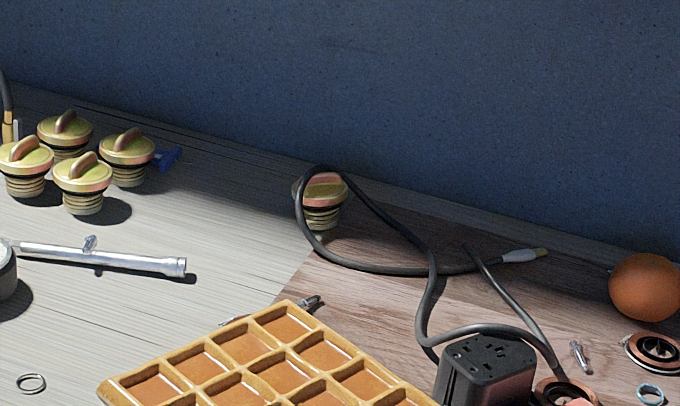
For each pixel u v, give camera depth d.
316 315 0.875
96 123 1.138
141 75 1.150
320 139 1.111
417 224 1.028
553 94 1.008
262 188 1.059
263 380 0.682
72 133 1.025
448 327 0.884
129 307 0.858
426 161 1.082
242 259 0.942
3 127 1.027
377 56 1.050
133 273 0.901
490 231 1.041
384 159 1.097
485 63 1.017
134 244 0.941
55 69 1.184
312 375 0.702
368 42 1.047
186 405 0.663
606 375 0.854
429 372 0.828
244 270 0.927
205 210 1.008
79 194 0.956
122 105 1.175
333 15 1.047
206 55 1.113
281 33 1.074
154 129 1.143
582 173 1.032
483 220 1.059
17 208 0.968
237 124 1.137
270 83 1.102
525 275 0.971
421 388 0.809
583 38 0.976
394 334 0.866
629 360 0.876
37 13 1.160
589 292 0.960
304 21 1.060
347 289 0.915
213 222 0.990
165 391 0.673
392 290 0.922
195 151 1.110
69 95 1.192
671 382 0.856
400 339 0.861
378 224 1.019
